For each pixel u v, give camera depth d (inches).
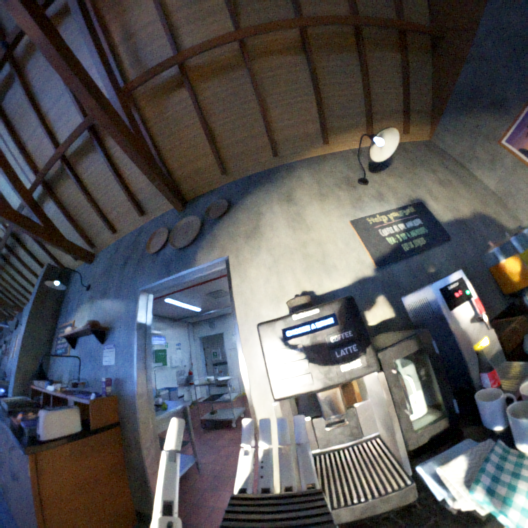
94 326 40.79
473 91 25.40
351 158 57.30
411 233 37.57
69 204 51.97
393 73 38.38
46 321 52.44
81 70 14.57
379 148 36.64
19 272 61.89
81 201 53.39
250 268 44.11
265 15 25.58
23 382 30.08
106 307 51.30
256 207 54.12
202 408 124.84
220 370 221.68
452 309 17.83
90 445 19.39
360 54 34.00
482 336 14.64
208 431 78.57
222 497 28.66
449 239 34.46
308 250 42.78
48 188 42.45
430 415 12.41
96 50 16.45
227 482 35.66
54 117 27.75
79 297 60.32
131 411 31.71
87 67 22.44
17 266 59.66
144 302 50.17
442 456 7.19
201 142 52.92
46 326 51.66
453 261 31.81
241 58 35.29
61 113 28.26
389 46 31.07
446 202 39.53
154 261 54.66
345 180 51.88
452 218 36.72
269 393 29.92
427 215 38.65
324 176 54.75
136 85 30.16
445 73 30.34
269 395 29.73
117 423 29.39
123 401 33.34
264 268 43.21
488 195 36.27
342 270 38.43
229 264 46.26
